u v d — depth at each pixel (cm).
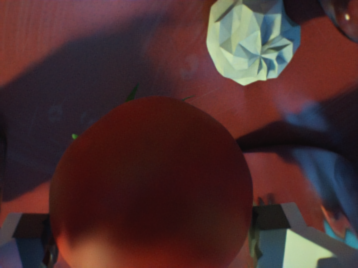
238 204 12.8
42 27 25.1
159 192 11.4
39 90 28.2
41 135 30.9
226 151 13.1
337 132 35.8
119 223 11.4
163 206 11.4
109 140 12.3
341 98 33.1
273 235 13.3
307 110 33.4
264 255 13.6
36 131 30.6
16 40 25.3
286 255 13.5
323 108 33.5
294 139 35.5
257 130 34.1
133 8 25.3
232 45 24.1
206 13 26.3
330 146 36.9
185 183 11.7
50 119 30.0
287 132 34.8
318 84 31.7
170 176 11.6
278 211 14.2
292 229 13.2
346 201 31.6
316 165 33.3
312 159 33.7
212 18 24.8
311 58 29.9
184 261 12.1
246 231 13.4
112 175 11.7
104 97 29.5
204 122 13.4
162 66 28.5
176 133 12.3
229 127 33.3
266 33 23.9
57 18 24.8
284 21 23.7
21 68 26.8
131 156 11.8
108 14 25.3
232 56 24.2
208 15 26.4
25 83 27.6
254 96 31.6
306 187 31.5
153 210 11.4
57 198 12.7
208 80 29.9
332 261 11.4
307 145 35.2
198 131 12.9
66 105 29.4
